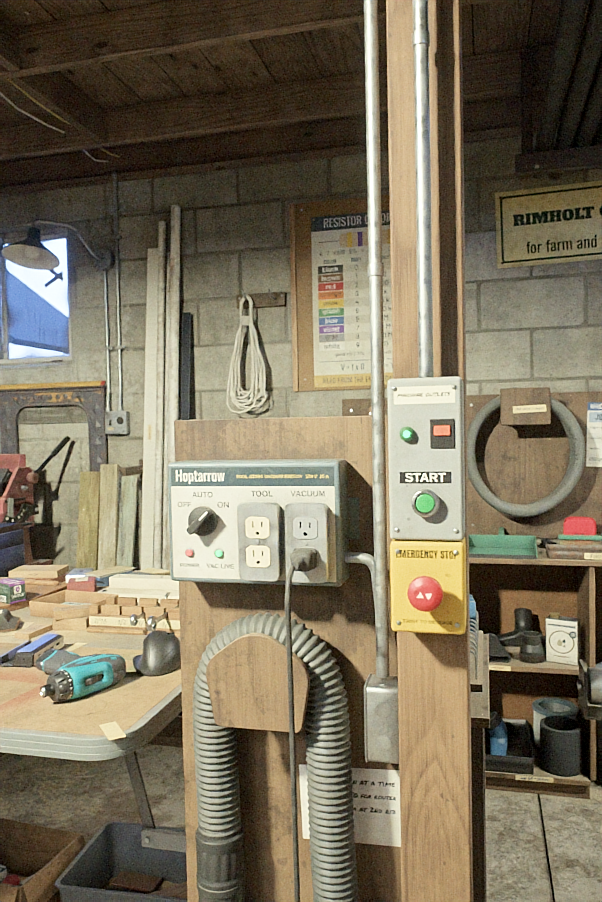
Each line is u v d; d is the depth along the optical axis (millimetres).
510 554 2622
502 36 2449
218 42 2190
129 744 1030
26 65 2327
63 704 1139
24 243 2929
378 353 945
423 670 912
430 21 875
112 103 2886
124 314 3295
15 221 3412
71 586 1836
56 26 2295
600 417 2799
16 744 1035
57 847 2132
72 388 3339
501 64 2548
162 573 1994
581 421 2817
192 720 1091
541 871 2152
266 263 3121
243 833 1032
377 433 949
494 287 2894
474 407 2914
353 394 3053
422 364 858
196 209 3194
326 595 1031
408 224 892
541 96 2880
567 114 2188
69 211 3340
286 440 1035
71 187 3338
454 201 877
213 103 2814
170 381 3146
